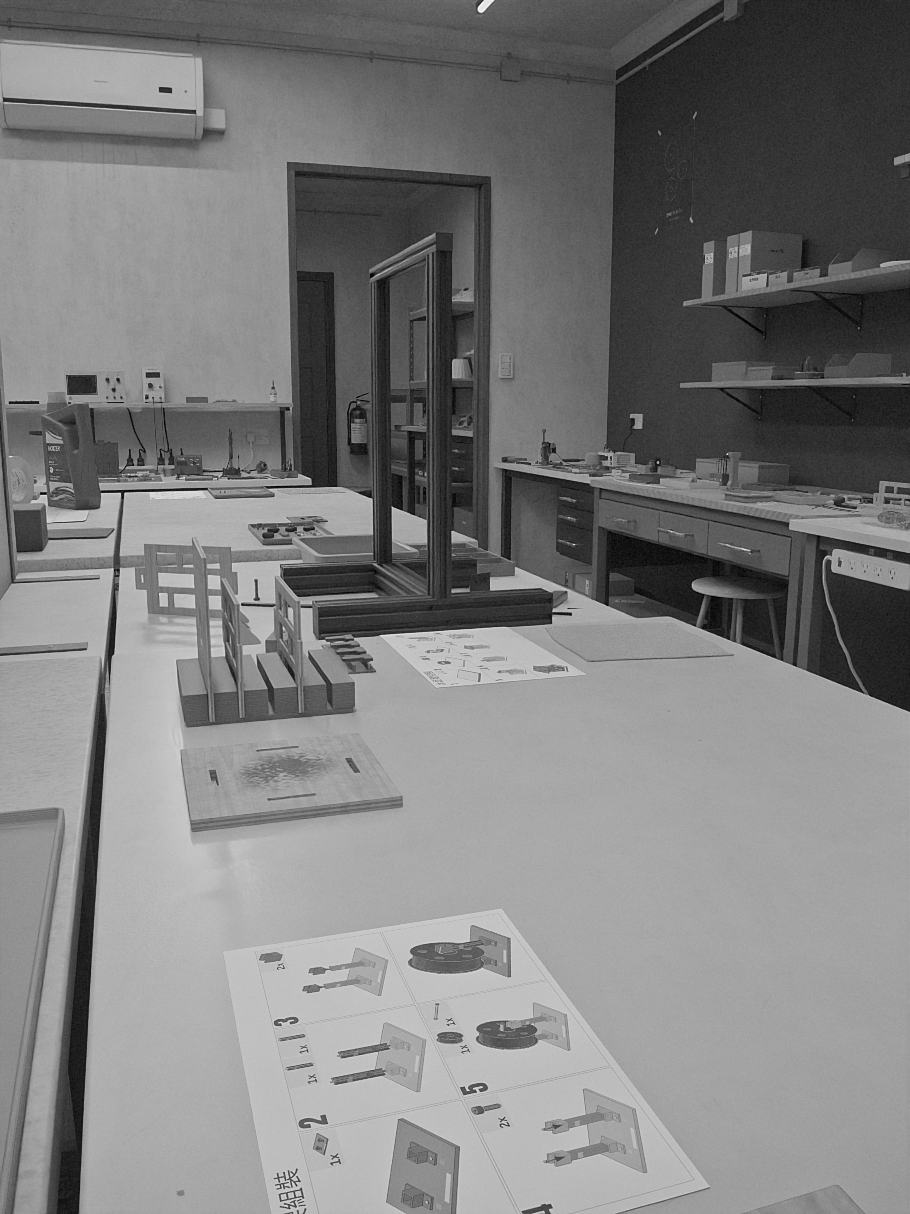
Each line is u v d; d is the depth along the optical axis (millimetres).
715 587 3203
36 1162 330
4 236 4016
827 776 691
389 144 4422
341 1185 323
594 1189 321
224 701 797
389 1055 391
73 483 2404
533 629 1145
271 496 2747
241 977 444
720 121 3891
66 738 763
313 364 8139
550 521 5027
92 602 1392
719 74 3871
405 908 509
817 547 2413
